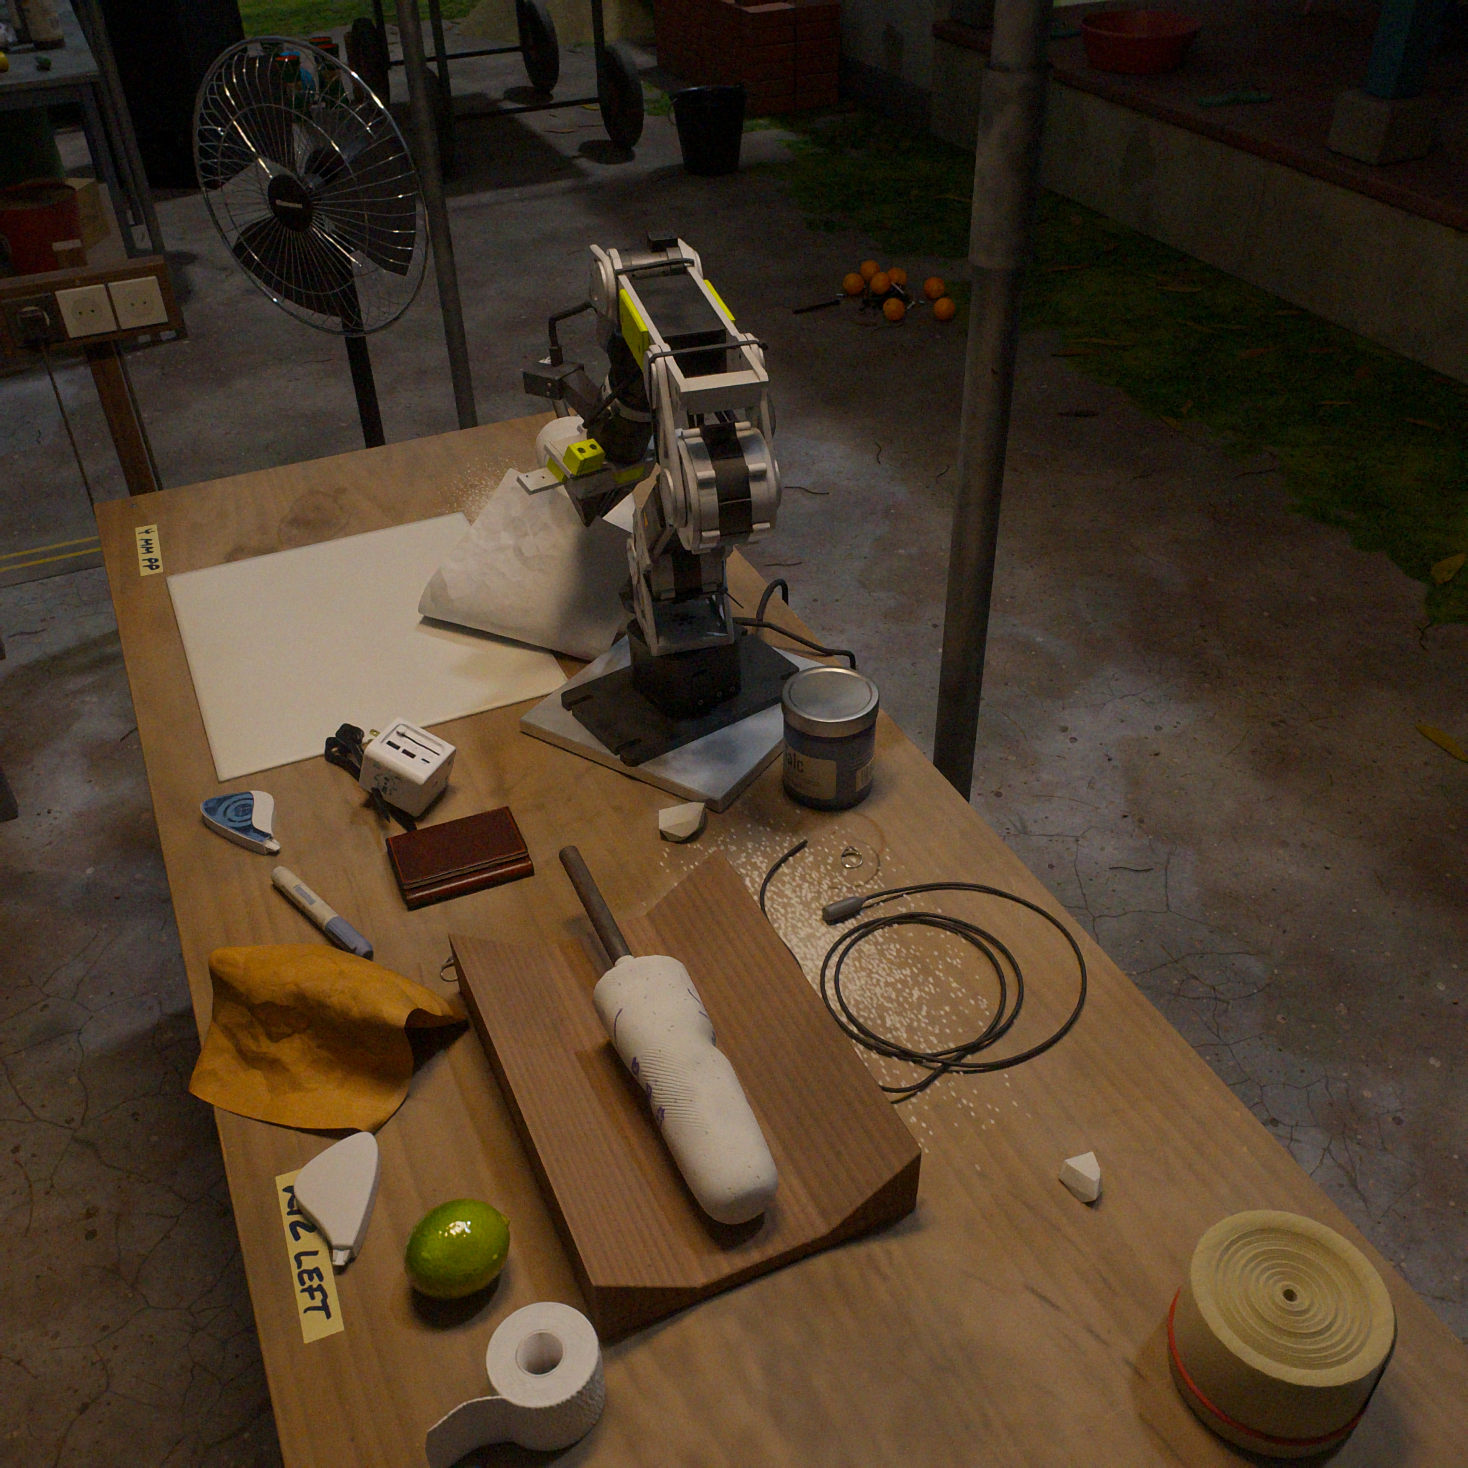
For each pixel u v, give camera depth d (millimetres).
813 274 4598
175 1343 1731
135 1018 2146
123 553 1635
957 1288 886
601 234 4955
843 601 3032
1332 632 2901
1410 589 3024
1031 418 3720
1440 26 5044
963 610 1306
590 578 1410
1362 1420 816
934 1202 935
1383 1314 781
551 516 1409
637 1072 943
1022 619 2962
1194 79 4786
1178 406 3760
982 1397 831
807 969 1098
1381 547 3164
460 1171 962
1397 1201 1851
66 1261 1823
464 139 5950
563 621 1420
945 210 5083
